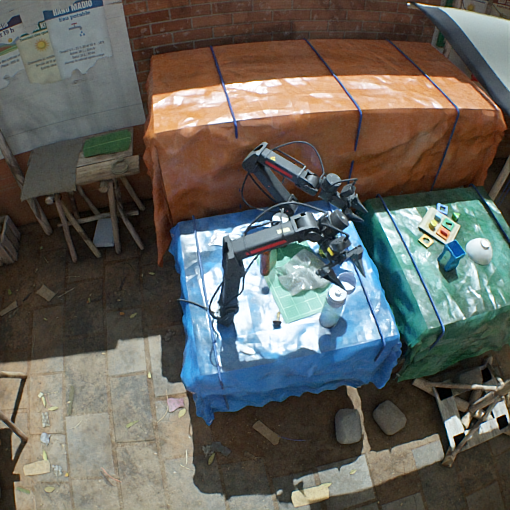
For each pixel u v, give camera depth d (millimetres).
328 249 1173
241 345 1470
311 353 1446
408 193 2106
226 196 1850
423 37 2165
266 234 1152
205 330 1507
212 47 1997
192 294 1596
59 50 1836
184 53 1963
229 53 1942
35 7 1568
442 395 2002
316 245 1724
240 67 1842
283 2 1890
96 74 2043
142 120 2405
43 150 2274
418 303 1595
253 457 1945
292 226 1143
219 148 1623
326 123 1631
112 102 2236
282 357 1440
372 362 1577
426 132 1733
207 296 1590
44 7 1587
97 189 2799
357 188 1975
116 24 1810
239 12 1908
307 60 1888
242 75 1790
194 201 1844
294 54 1929
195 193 1817
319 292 1589
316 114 1604
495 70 679
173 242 1837
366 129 1687
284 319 1525
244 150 1631
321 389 1748
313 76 1785
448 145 1826
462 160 1959
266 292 1596
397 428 1930
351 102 1651
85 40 1836
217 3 1837
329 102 1646
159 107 1647
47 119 2199
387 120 1664
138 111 2340
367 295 1565
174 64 1887
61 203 2285
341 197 1516
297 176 1513
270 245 1156
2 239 2514
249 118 1575
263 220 1806
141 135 2499
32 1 1531
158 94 1713
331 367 1517
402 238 1777
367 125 1673
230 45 2007
